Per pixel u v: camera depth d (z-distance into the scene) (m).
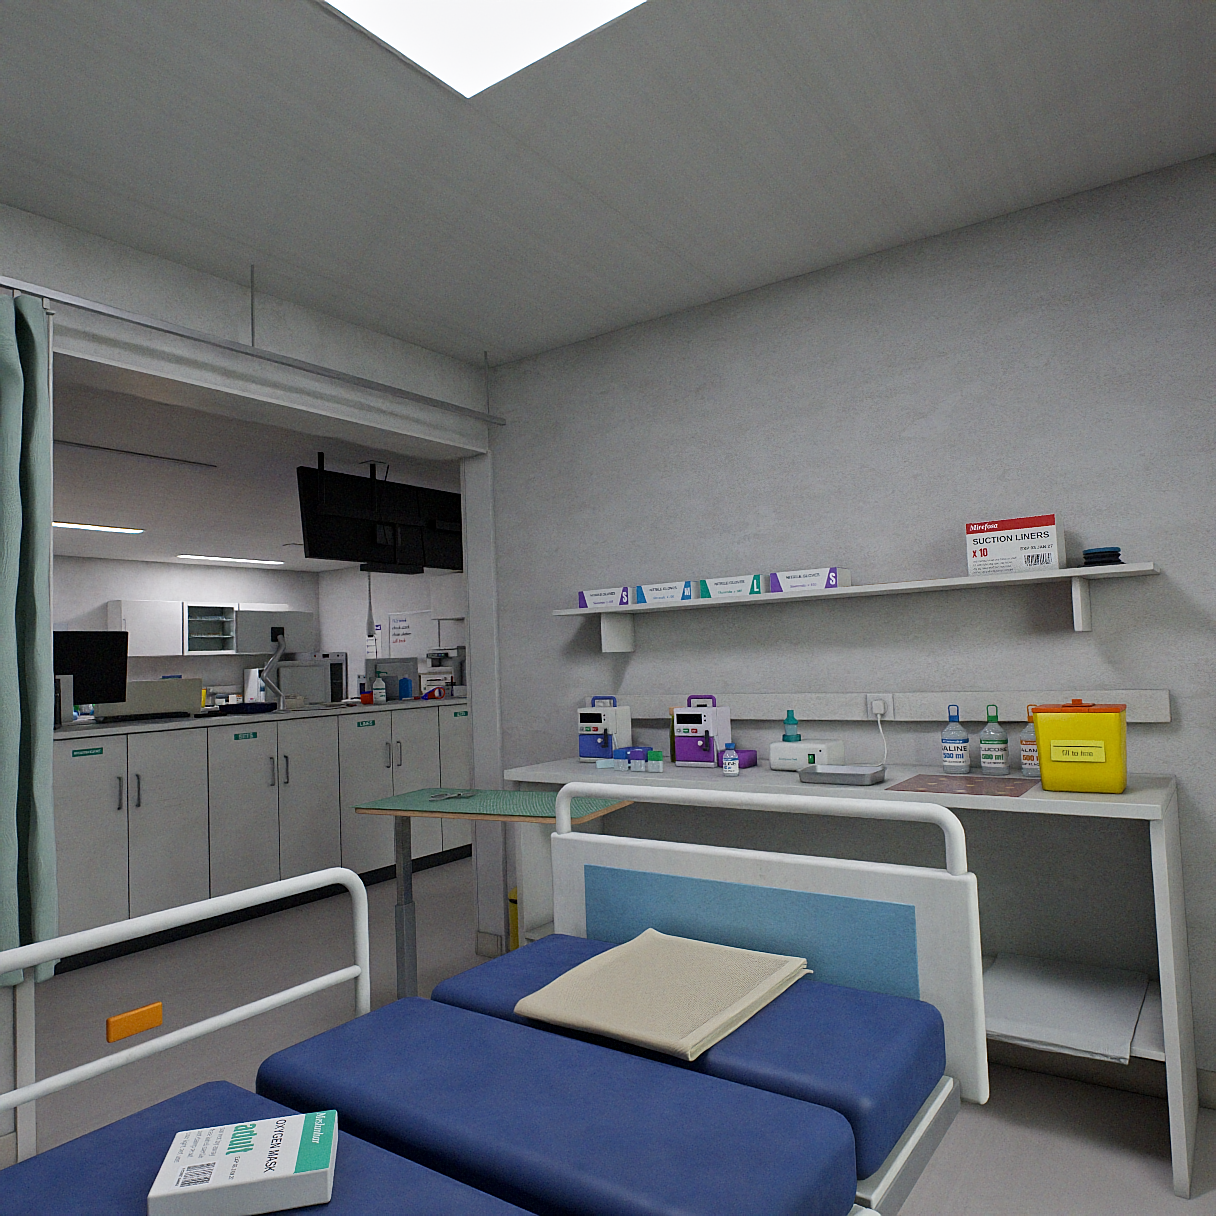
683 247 2.899
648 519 3.497
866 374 3.001
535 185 2.484
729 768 2.771
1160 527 2.497
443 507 6.396
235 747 4.563
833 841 3.029
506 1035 1.431
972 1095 1.519
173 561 10.367
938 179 2.534
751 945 1.765
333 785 5.033
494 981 1.677
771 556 3.188
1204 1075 2.393
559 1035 1.432
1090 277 2.614
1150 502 2.513
